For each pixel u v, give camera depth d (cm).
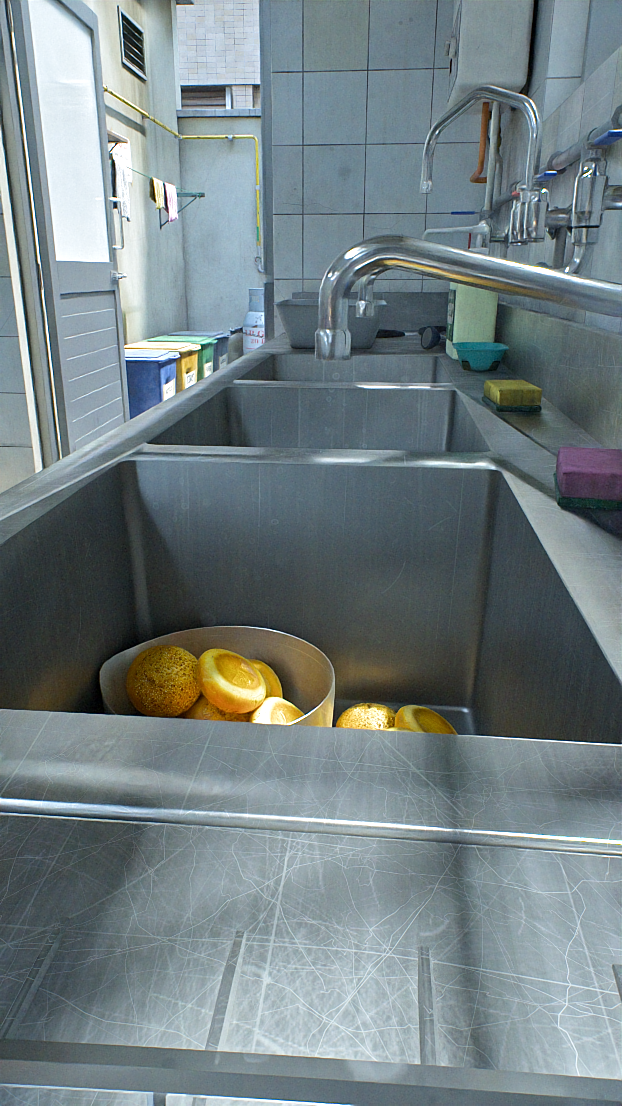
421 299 258.0
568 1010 20.9
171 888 24.9
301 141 249.1
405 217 253.4
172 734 33.1
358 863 25.9
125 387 378.9
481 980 21.7
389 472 79.8
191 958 22.4
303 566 84.0
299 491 81.4
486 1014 20.8
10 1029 20.1
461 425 119.0
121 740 32.7
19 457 294.6
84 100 320.9
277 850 26.5
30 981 21.4
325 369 187.1
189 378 466.3
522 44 177.4
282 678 84.7
